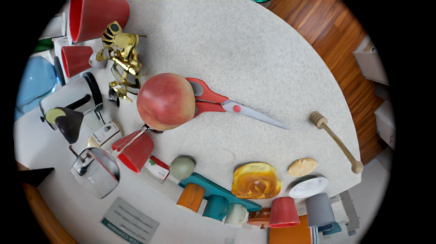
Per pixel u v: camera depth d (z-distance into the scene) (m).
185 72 0.146
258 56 0.101
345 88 0.429
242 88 0.135
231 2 0.066
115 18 0.076
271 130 0.154
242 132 0.176
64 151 0.219
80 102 0.172
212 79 0.141
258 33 0.083
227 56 0.115
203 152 0.240
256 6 0.061
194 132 0.213
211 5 0.074
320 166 0.148
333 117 0.094
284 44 0.079
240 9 0.070
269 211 0.314
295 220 0.168
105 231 0.171
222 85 0.142
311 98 0.100
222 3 0.070
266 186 0.185
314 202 0.187
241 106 0.142
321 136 0.119
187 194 0.315
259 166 0.194
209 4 0.074
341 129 0.093
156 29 0.110
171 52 0.131
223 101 0.146
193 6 0.079
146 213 0.302
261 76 0.115
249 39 0.092
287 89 0.110
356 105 0.412
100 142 0.241
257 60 0.105
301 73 0.090
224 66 0.125
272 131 0.154
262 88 0.124
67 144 0.242
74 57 0.110
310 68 0.080
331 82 0.073
